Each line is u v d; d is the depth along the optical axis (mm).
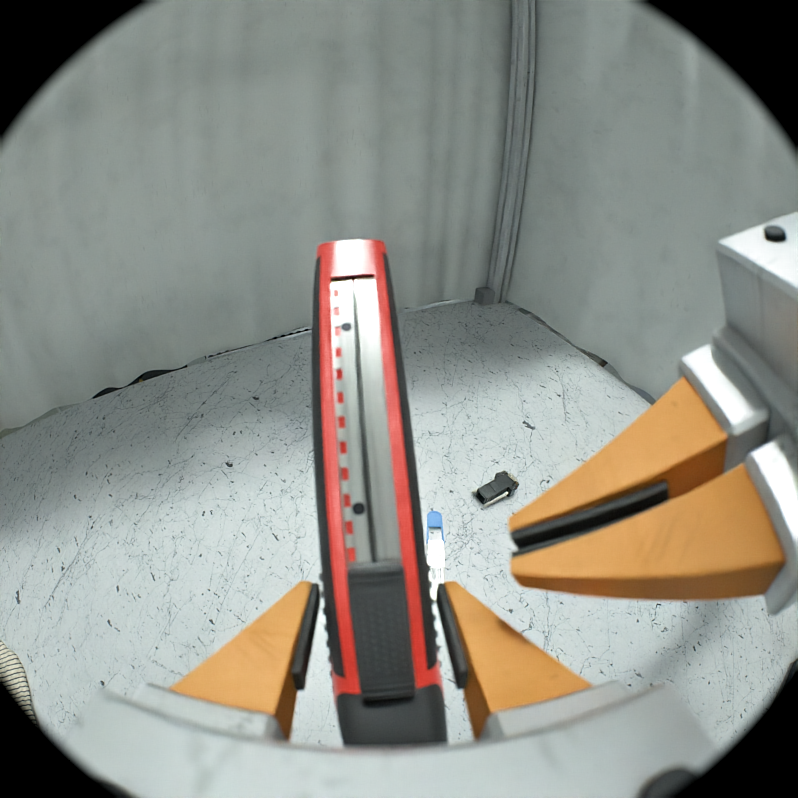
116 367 580
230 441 516
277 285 694
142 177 421
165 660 266
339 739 234
